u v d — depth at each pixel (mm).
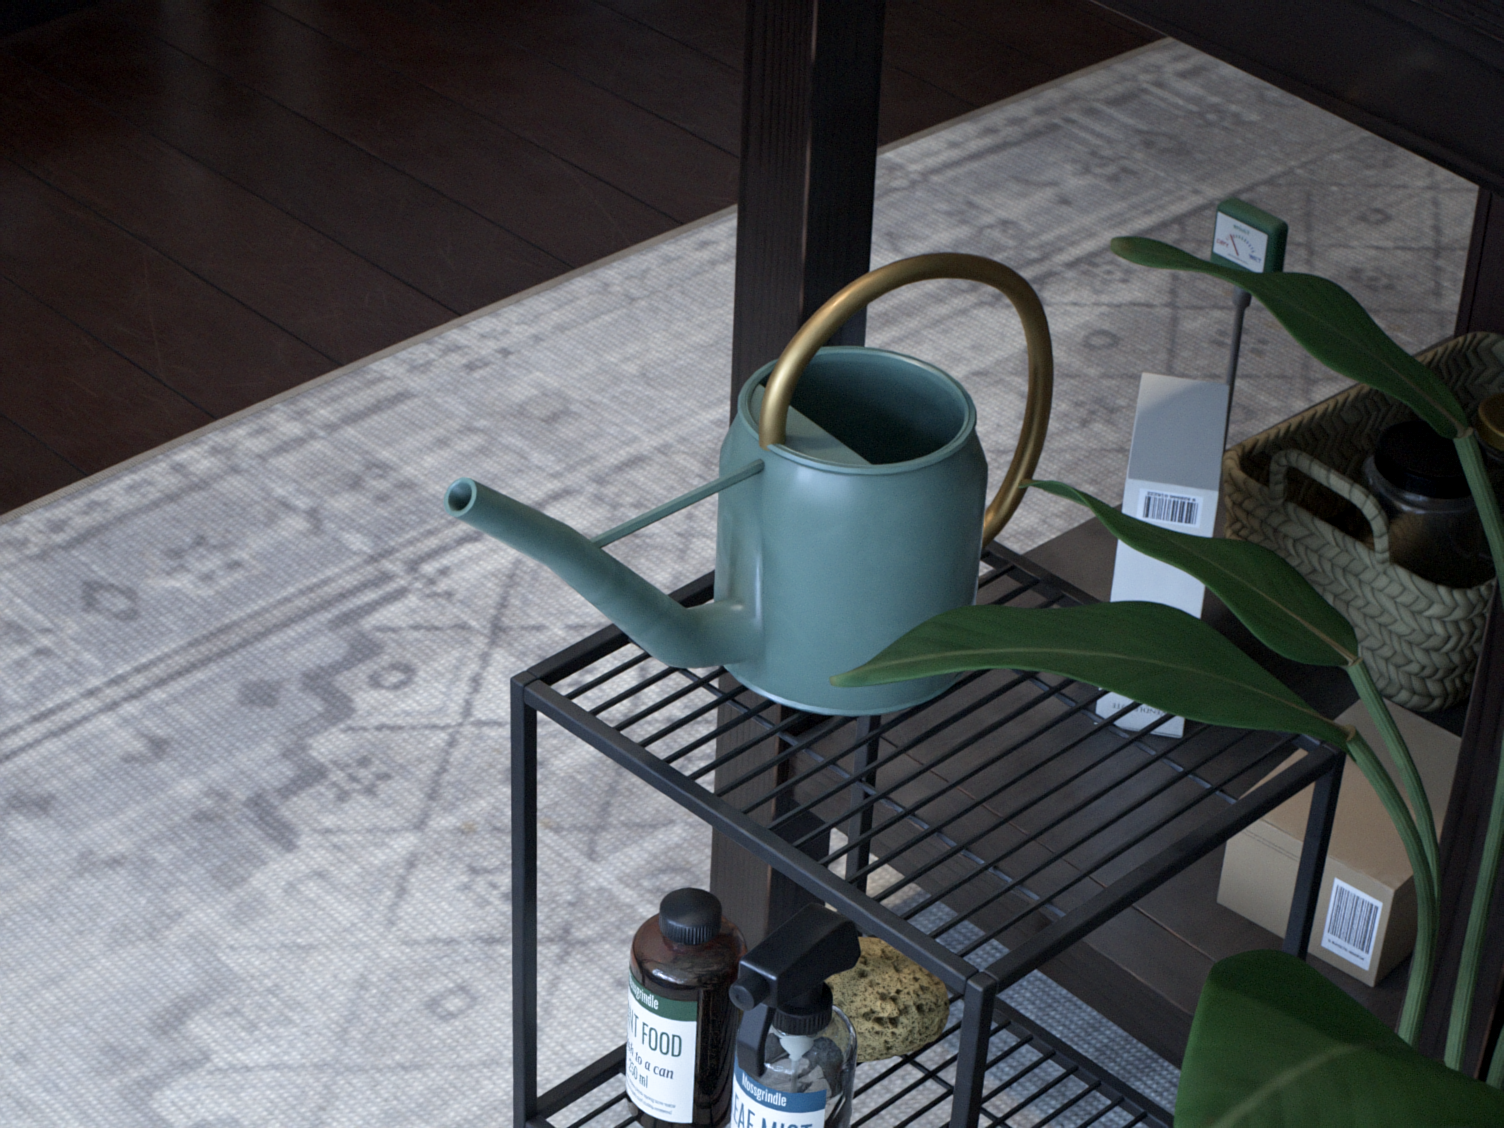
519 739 1594
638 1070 1738
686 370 2719
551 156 3006
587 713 1553
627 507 2570
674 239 2883
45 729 2370
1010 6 3258
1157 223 2914
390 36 3198
